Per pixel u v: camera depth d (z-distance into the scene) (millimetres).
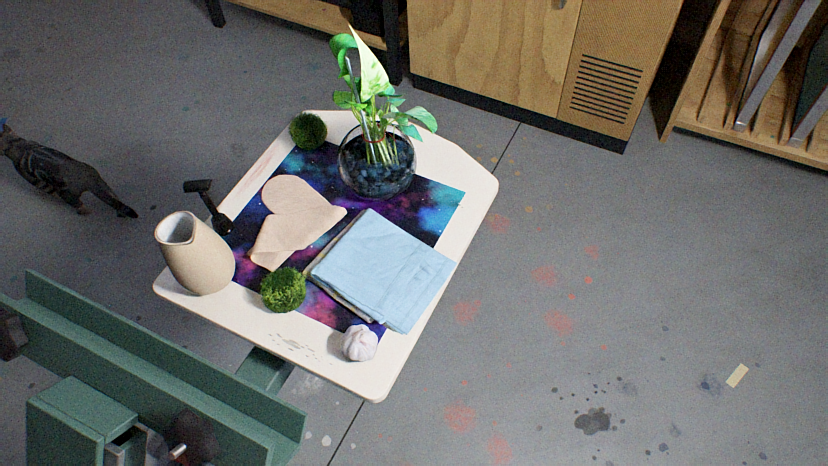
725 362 1705
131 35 2641
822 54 2006
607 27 1780
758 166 2104
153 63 2529
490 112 2297
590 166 2130
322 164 1034
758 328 1760
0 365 1775
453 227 951
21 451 1631
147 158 2224
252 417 612
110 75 2494
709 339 1745
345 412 1659
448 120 2284
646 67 1821
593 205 2033
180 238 863
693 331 1761
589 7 1758
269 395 596
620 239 1951
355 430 1630
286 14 2396
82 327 678
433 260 906
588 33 1824
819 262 1878
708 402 1642
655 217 1996
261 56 2533
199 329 1819
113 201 1971
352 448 1603
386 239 920
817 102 1837
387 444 1606
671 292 1836
